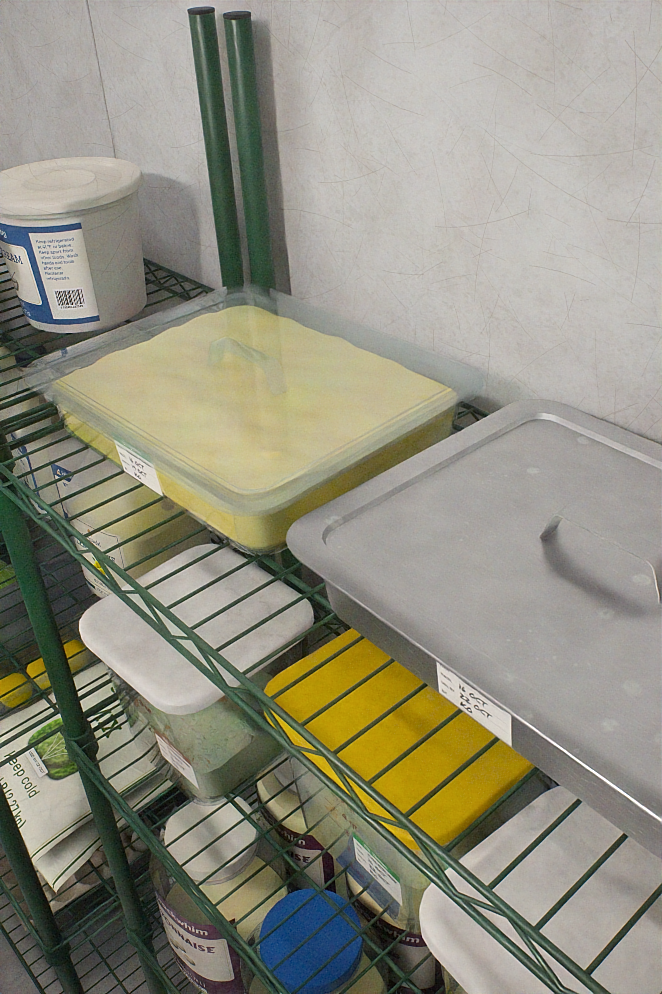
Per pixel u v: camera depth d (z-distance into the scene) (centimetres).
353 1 78.0
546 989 62.1
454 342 86.0
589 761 43.5
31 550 91.7
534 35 66.6
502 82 70.3
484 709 51.3
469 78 72.4
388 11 75.7
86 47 113.1
